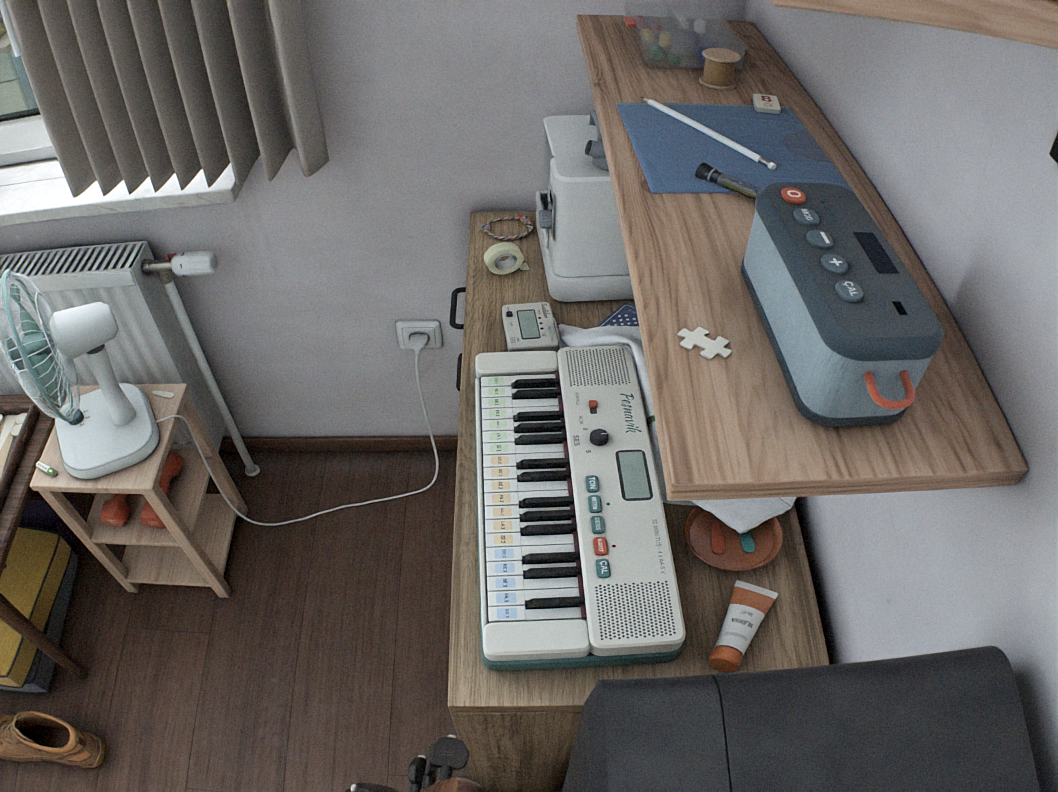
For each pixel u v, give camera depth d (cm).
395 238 146.7
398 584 173.0
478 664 83.4
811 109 84.5
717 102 84.7
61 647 159.4
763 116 82.4
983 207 53.6
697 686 46.2
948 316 59.7
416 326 163.8
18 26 90.0
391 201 139.8
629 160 75.2
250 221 142.3
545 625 80.7
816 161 75.8
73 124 109.3
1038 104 44.0
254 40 100.2
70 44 96.0
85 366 156.0
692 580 90.0
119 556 176.8
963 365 55.9
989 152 51.5
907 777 40.5
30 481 137.1
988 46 48.5
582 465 94.1
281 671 158.1
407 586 172.6
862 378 47.3
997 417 52.3
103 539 150.6
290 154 130.8
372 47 114.8
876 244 51.3
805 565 90.8
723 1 107.7
